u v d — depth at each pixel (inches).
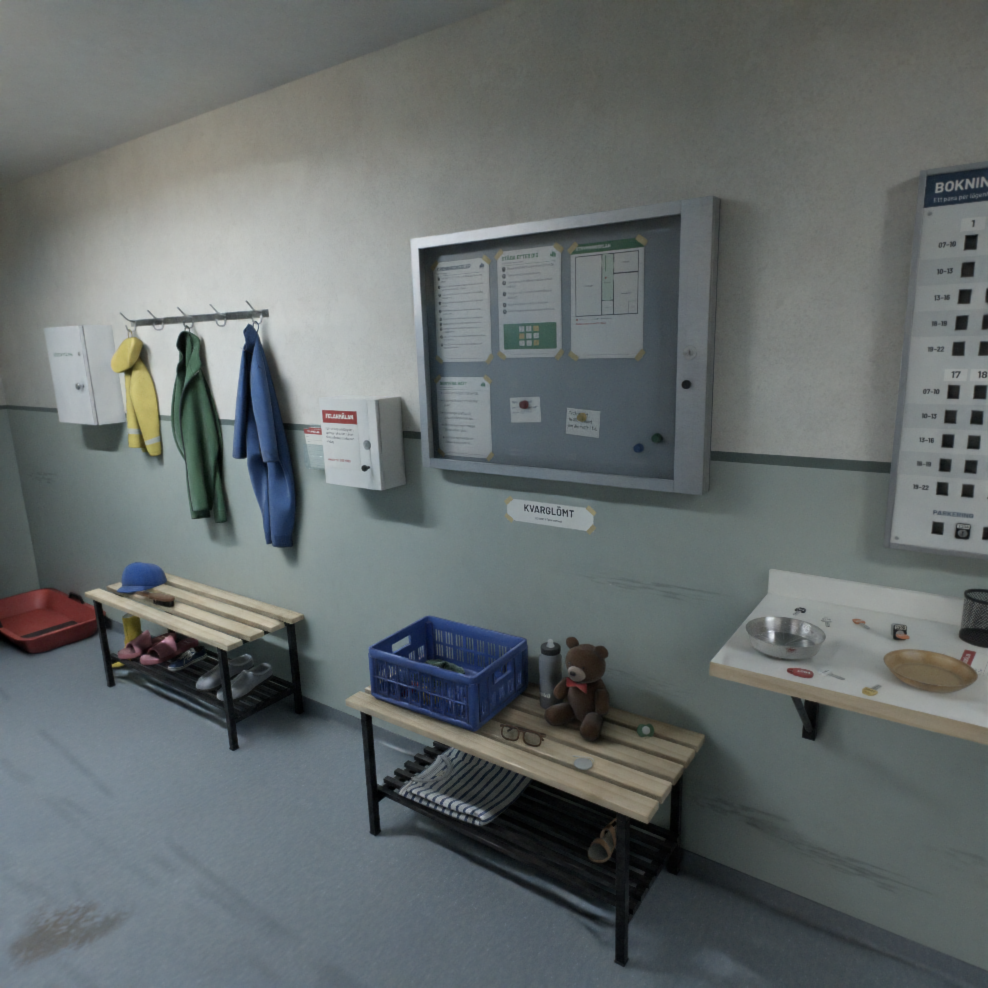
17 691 127.05
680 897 75.86
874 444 60.23
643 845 82.75
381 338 90.89
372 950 70.42
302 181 93.46
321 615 109.99
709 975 66.53
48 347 132.74
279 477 106.57
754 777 72.89
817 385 61.91
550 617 84.07
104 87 91.01
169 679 117.32
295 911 75.59
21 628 155.19
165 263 115.34
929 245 53.74
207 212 106.36
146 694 124.45
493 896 76.79
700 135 63.37
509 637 85.11
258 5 70.51
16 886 80.38
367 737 83.75
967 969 64.35
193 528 126.75
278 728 112.01
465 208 79.46
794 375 62.84
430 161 80.94
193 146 105.15
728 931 71.36
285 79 90.21
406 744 104.16
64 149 118.03
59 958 70.63
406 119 81.70
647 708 78.75
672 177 65.54
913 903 66.07
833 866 69.88
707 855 78.06
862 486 61.42
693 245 63.54
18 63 82.70
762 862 74.32
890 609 61.54
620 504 75.56
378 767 100.86
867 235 57.46
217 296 109.08
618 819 64.46
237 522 118.27
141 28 74.73
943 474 56.22
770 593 67.40
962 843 62.53
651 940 70.58
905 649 52.60
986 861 61.69
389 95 82.42
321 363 98.43
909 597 60.47
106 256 125.39
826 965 67.20
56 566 165.39
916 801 64.08
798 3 57.00
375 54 82.41
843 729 66.60
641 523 74.56
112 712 118.59
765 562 67.72
